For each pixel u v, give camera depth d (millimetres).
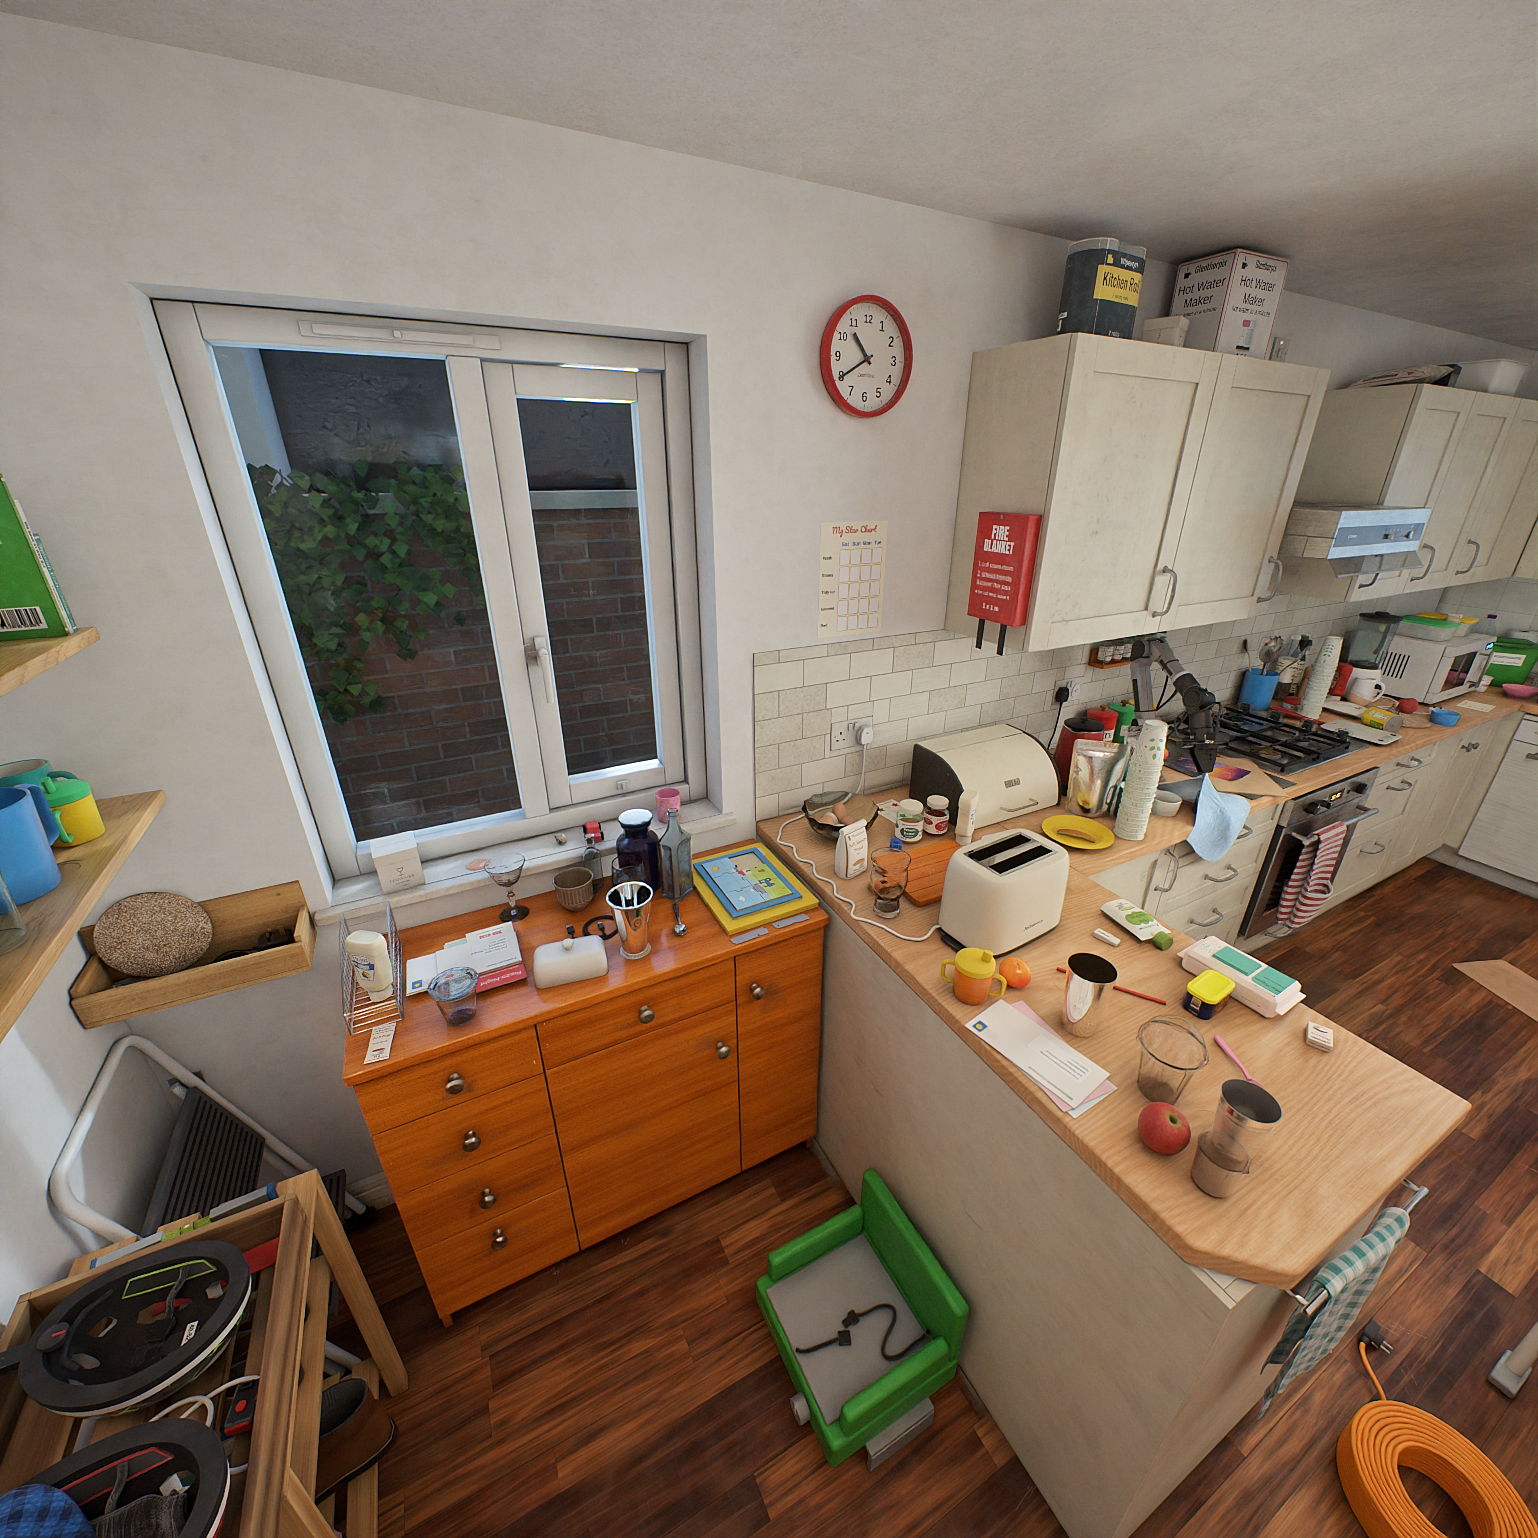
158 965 1311
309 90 1006
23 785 926
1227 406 1764
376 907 1475
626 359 1441
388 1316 1559
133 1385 798
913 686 2022
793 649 1774
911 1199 1531
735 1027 1598
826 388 1550
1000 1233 1248
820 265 1454
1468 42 904
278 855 1375
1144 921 1459
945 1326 1348
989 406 1691
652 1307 1582
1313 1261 858
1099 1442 1108
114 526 1081
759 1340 1522
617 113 1117
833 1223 1561
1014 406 1624
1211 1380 988
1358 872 2882
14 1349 818
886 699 1991
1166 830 1891
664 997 1457
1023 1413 1291
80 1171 1119
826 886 1631
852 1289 1491
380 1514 1257
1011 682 2220
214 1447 711
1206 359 1653
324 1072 1594
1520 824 3060
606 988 1362
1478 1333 1527
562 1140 1469
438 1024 1271
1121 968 1363
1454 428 2362
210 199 999
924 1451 1346
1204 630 2640
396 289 1139
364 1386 1202
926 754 1957
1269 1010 1227
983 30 900
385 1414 1241
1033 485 1620
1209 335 1817
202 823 1291
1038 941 1442
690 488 1606
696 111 1111
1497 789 3108
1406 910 3032
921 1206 1496
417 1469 1316
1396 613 3414
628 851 1601
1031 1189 1143
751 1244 1713
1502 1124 2026
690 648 1758
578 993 1349
